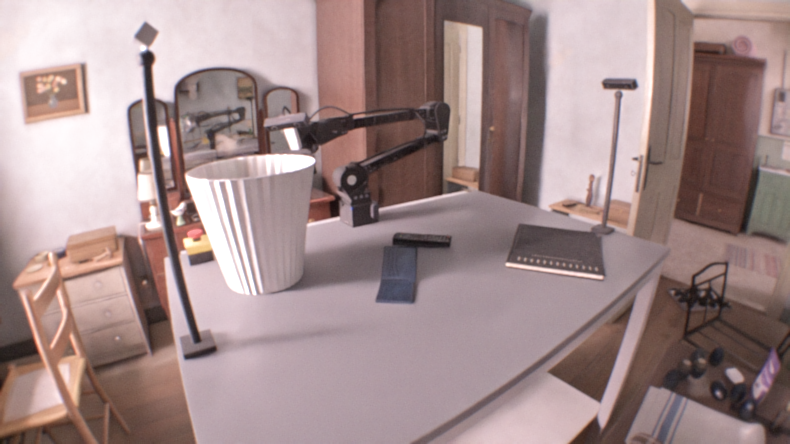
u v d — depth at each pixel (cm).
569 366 175.0
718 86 318.6
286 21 215.1
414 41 207.9
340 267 88.5
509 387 51.5
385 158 117.8
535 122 328.3
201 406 44.6
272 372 52.8
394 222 119.6
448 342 60.6
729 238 330.8
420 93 220.6
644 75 237.3
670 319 204.4
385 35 195.4
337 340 61.3
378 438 41.6
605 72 262.3
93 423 125.7
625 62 246.6
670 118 189.7
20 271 150.1
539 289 76.6
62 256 154.0
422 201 143.8
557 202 305.6
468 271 85.8
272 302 72.7
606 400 113.7
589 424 137.0
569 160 308.4
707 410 73.1
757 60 273.8
